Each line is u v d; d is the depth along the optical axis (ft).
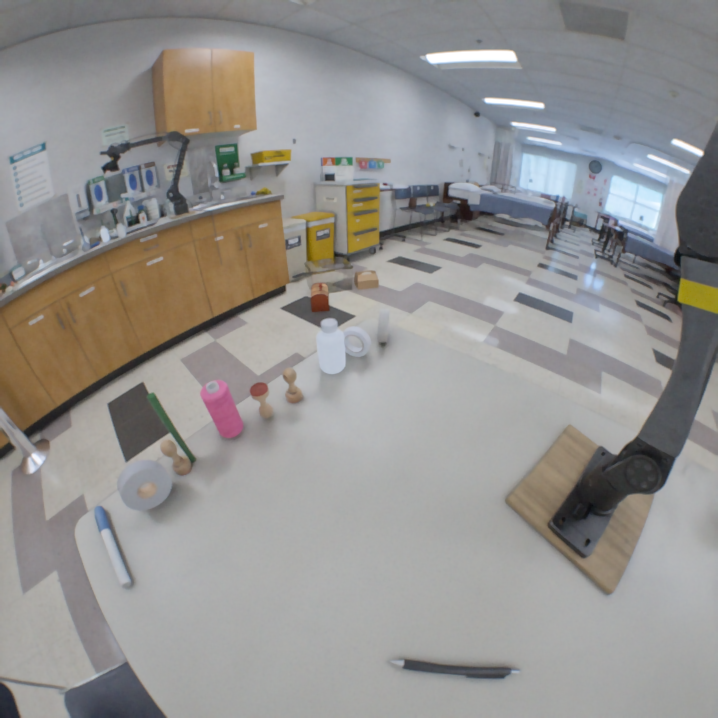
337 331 1.636
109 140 3.886
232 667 0.538
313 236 8.939
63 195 3.630
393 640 0.666
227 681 0.490
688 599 0.440
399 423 1.457
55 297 3.400
